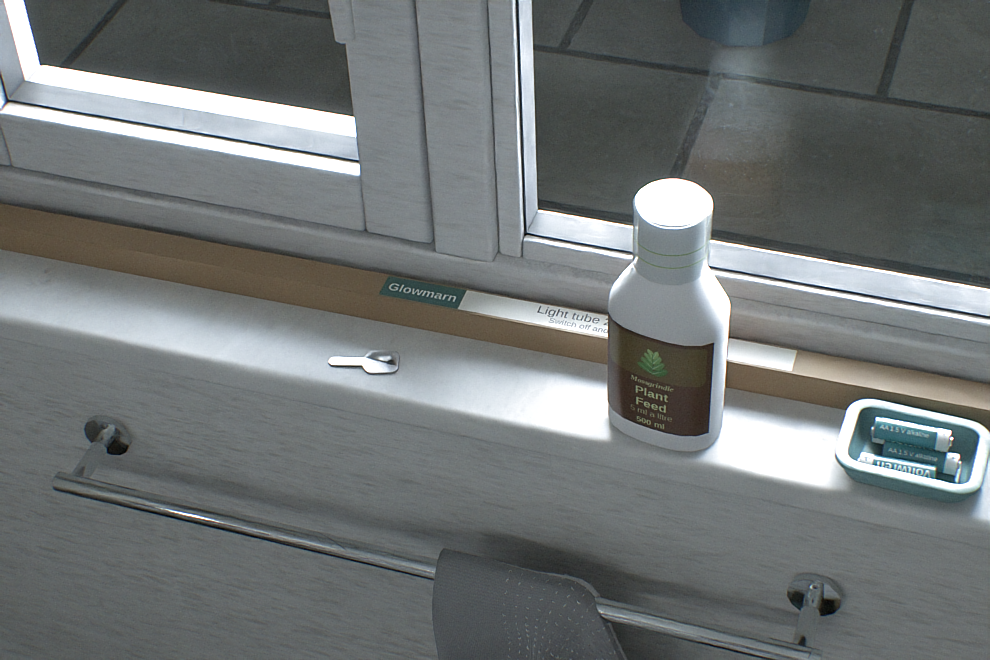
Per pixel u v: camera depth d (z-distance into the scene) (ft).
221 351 4.166
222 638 5.129
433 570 4.226
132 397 4.515
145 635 5.255
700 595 4.306
